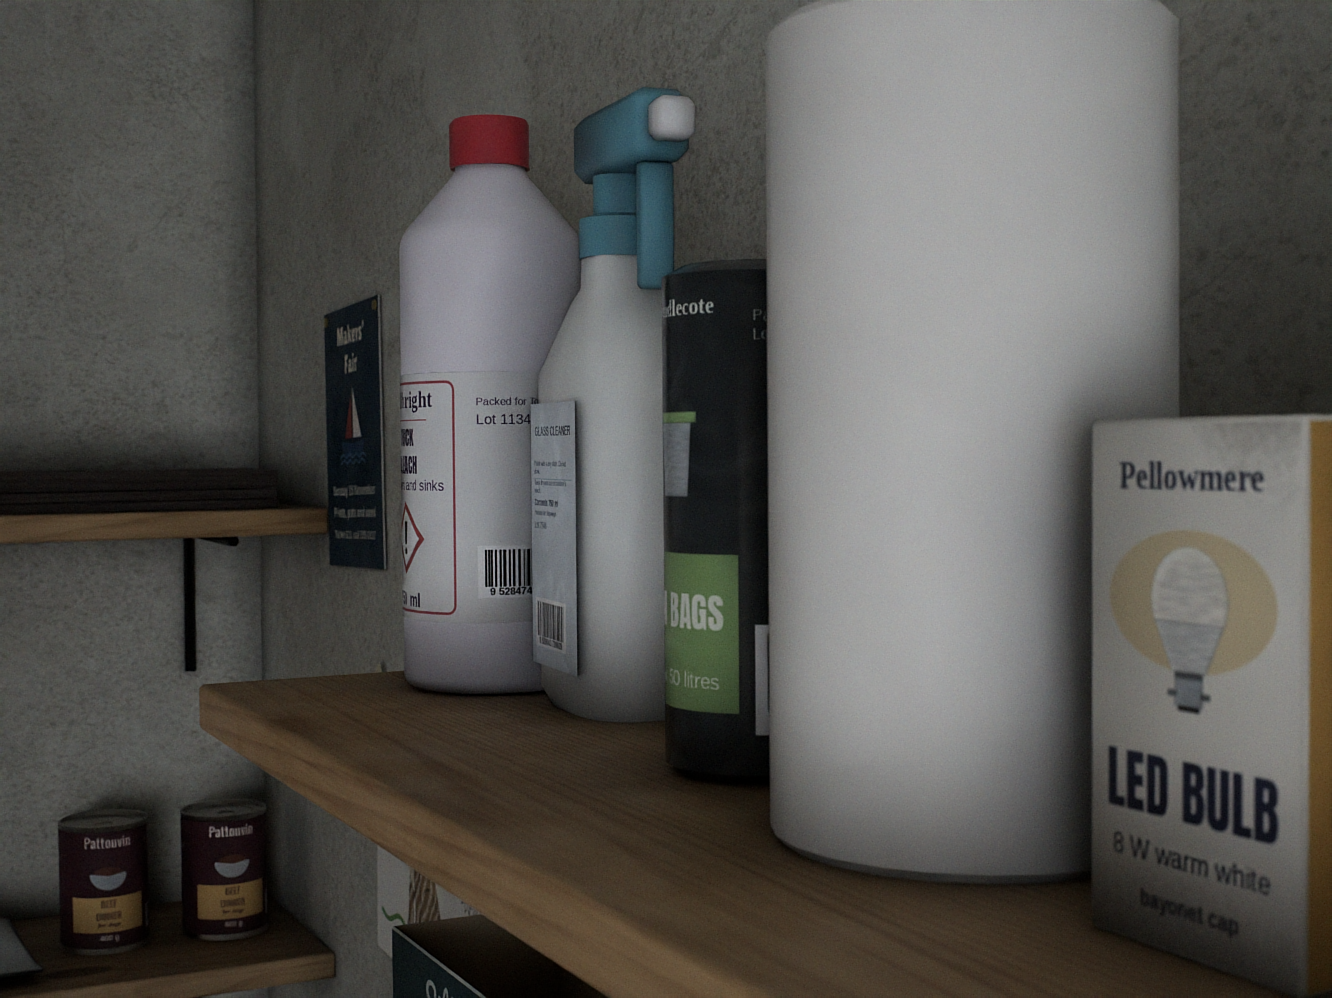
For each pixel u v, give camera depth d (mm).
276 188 1601
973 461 427
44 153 1583
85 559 1608
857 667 441
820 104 445
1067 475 428
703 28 859
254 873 1532
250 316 1672
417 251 771
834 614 446
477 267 758
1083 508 430
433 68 1213
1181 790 366
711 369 556
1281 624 341
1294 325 527
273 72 1603
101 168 1606
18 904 1587
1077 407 428
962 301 426
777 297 467
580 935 424
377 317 1327
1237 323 548
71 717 1605
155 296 1631
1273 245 534
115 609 1621
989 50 423
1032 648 427
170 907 1627
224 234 1659
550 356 727
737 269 553
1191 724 363
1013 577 427
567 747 635
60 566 1598
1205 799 360
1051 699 428
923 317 429
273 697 768
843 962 368
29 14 1575
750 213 822
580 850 472
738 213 832
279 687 800
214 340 1657
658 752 623
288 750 669
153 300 1630
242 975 1441
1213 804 358
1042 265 425
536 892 449
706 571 560
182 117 1639
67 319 1596
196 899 1518
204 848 1514
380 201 1325
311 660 1525
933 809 431
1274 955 344
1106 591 386
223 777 1670
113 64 1609
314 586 1511
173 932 1542
